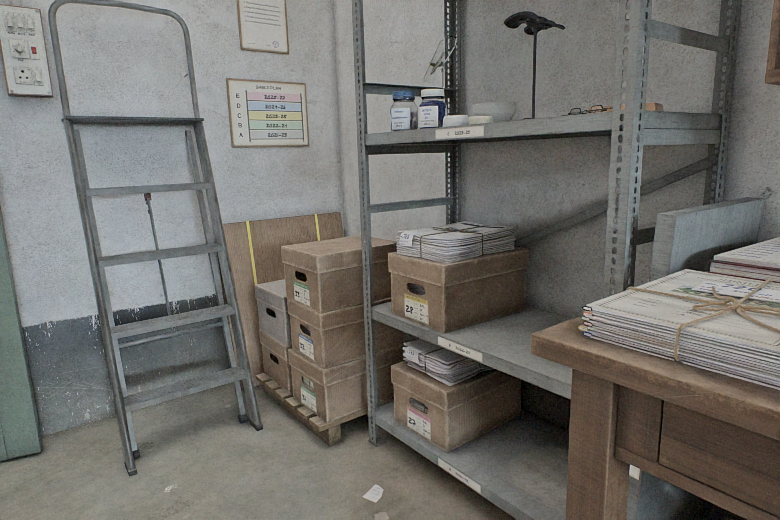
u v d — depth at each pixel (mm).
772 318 603
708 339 562
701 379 540
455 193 1902
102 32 1877
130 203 2011
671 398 551
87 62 1862
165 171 2071
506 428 1667
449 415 1524
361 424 1954
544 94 1565
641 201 1372
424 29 1944
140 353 2110
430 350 1635
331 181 2534
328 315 1734
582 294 1556
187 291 2190
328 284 1724
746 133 1159
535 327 1487
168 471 1694
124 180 1987
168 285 2140
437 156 1984
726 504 566
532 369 1201
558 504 1302
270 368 2159
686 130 1051
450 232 1578
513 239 1605
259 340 2302
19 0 1714
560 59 1505
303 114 2391
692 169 1235
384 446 1801
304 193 2455
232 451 1799
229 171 2226
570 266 1576
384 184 2285
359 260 1782
